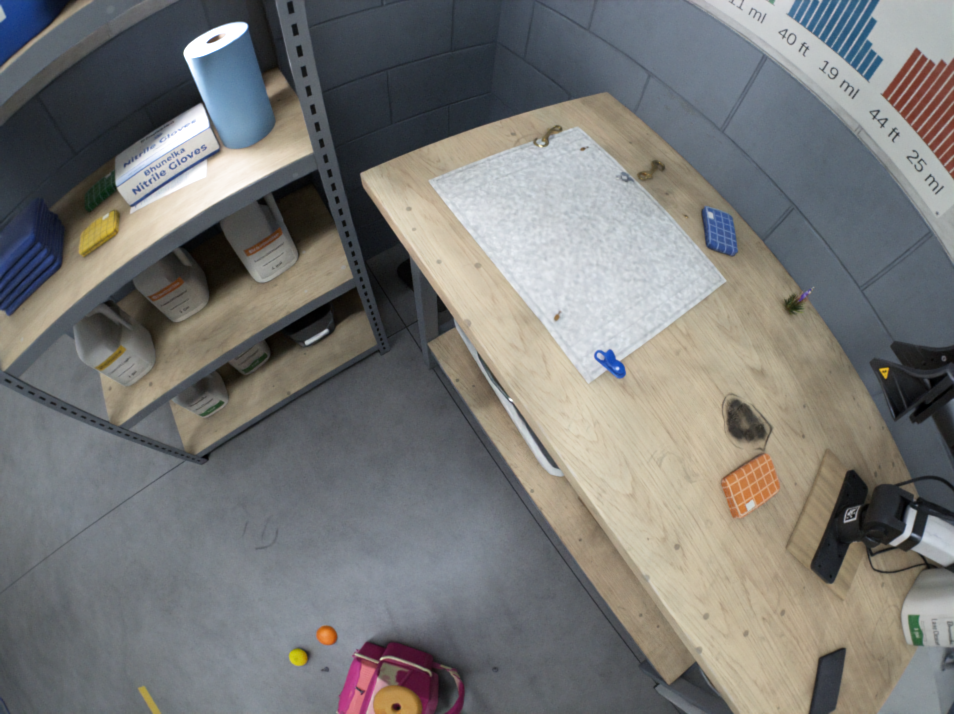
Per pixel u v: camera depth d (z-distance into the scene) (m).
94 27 0.225
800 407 0.603
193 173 0.618
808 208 0.602
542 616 1.237
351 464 1.372
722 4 0.490
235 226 0.820
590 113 0.818
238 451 1.340
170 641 1.027
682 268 0.673
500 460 1.425
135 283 0.766
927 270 0.425
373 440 1.410
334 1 0.695
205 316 0.964
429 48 0.970
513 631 1.212
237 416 1.289
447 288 0.620
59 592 0.967
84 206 0.580
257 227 0.849
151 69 0.550
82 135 0.533
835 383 0.630
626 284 0.648
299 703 1.028
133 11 0.411
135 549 1.135
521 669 1.161
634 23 0.675
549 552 1.322
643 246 0.681
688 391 0.595
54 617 0.909
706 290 0.662
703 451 0.562
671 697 1.027
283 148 0.648
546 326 0.607
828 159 0.512
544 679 1.150
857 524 0.458
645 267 0.665
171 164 0.581
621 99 0.847
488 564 1.292
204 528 1.219
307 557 1.238
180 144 0.564
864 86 0.373
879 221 0.479
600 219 0.693
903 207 0.423
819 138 0.506
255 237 0.863
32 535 1.024
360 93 0.984
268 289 1.008
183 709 0.919
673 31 0.617
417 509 1.340
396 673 0.911
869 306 0.569
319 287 1.022
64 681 0.786
